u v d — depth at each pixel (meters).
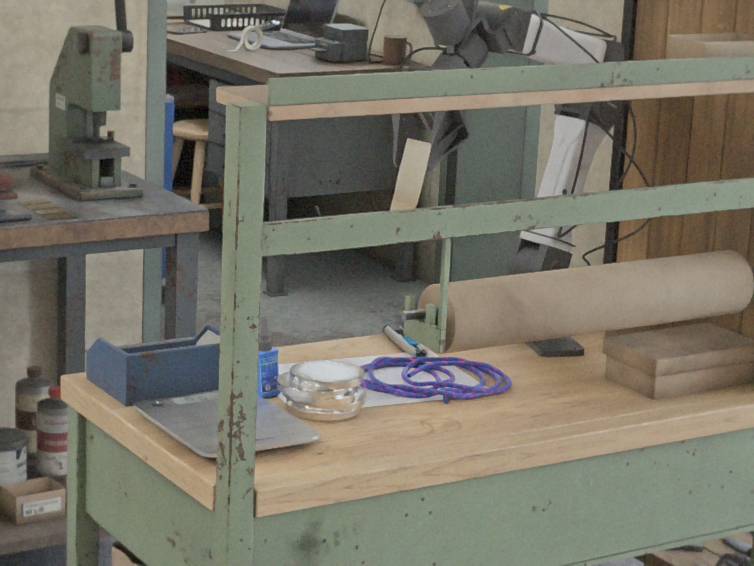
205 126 6.999
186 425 2.435
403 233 2.316
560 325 2.513
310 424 2.515
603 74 2.401
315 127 6.473
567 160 2.881
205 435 2.402
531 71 2.341
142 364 2.545
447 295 2.389
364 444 2.451
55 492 3.967
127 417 2.508
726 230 2.886
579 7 5.062
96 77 3.871
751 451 2.714
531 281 2.501
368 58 6.552
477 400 2.645
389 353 2.838
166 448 2.402
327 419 2.527
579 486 2.557
